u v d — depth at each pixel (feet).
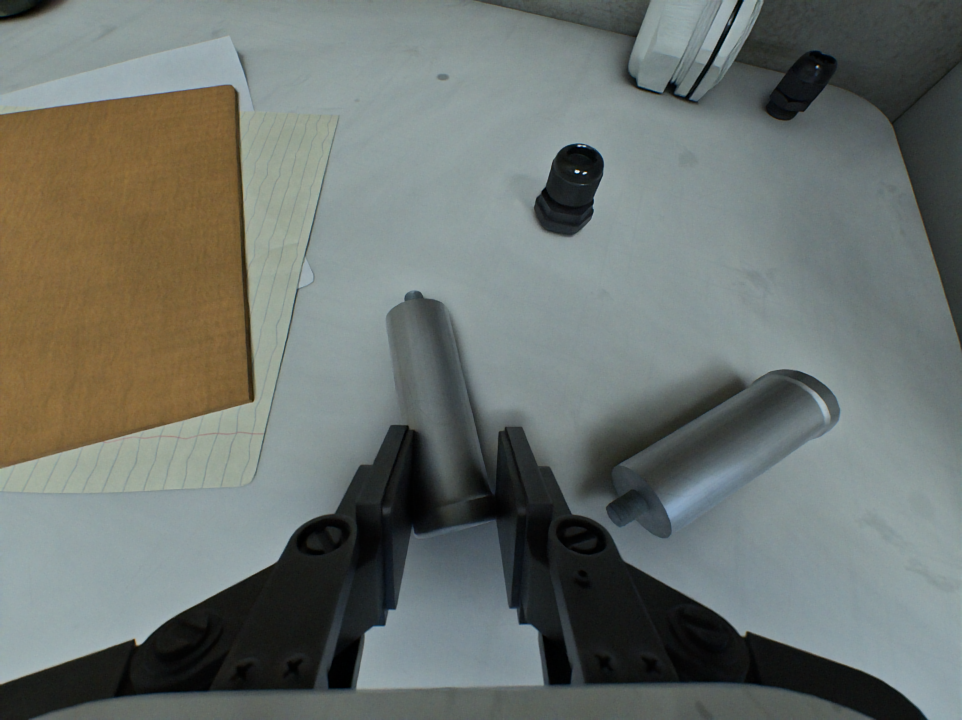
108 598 0.346
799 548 0.396
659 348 0.500
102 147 0.604
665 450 0.367
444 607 0.358
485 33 0.861
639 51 0.704
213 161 0.601
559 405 0.456
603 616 0.165
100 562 0.359
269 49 0.786
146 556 0.363
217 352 0.452
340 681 0.196
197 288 0.489
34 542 0.363
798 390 0.390
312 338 0.481
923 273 0.588
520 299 0.525
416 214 0.589
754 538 0.399
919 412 0.476
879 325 0.537
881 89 0.828
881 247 0.610
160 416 0.413
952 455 0.452
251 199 0.581
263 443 0.418
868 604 0.375
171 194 0.563
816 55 0.699
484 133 0.690
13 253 0.501
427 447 0.345
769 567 0.387
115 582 0.352
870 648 0.358
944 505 0.424
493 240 0.572
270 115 0.678
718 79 0.708
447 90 0.748
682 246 0.587
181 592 0.352
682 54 0.669
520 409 0.452
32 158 0.585
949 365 0.512
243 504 0.389
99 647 0.330
